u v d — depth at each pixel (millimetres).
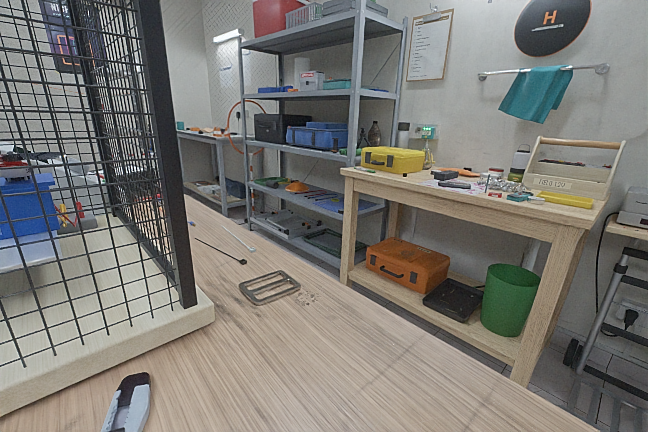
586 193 1081
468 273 1700
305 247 2111
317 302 260
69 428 152
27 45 2520
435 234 1801
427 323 1554
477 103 1485
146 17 151
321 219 2559
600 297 1289
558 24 1175
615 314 1264
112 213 380
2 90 2492
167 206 186
